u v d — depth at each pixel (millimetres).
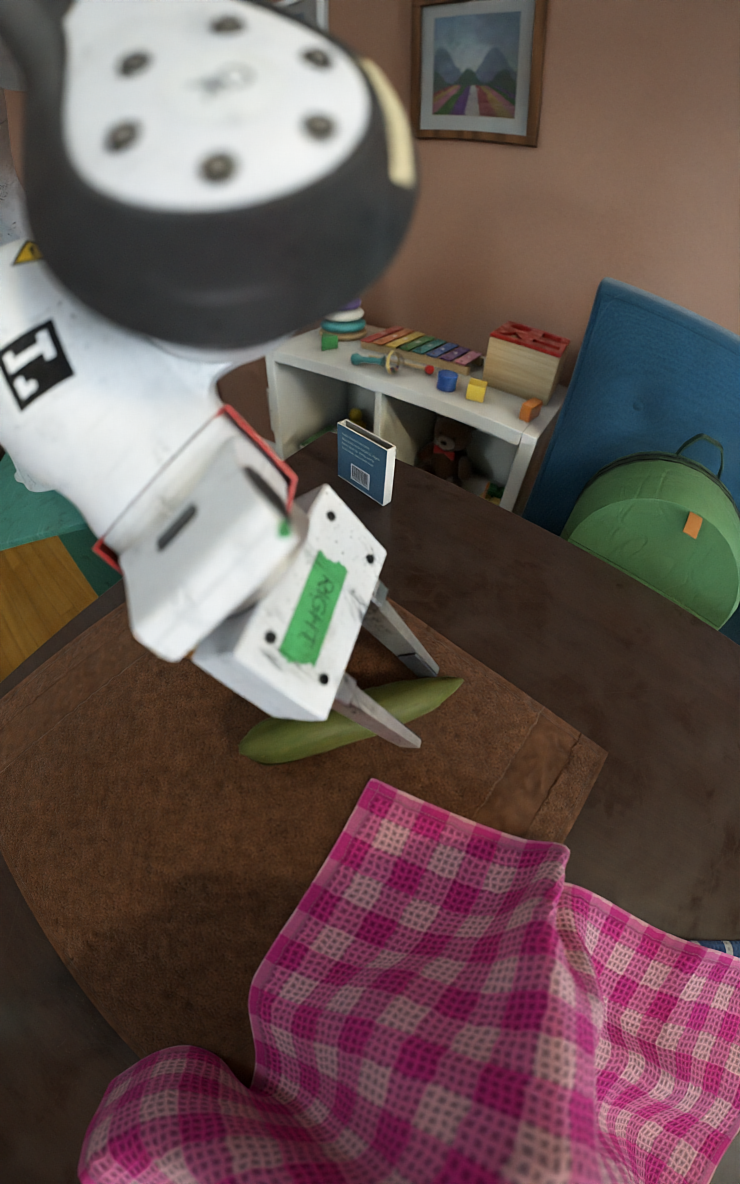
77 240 56
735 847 199
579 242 598
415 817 253
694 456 472
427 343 888
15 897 198
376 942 198
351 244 72
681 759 262
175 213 53
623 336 458
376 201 66
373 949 195
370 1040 115
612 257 575
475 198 661
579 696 311
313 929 205
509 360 727
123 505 148
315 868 234
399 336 918
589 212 538
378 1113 77
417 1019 122
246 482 133
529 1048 83
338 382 1210
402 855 236
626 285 440
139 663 335
